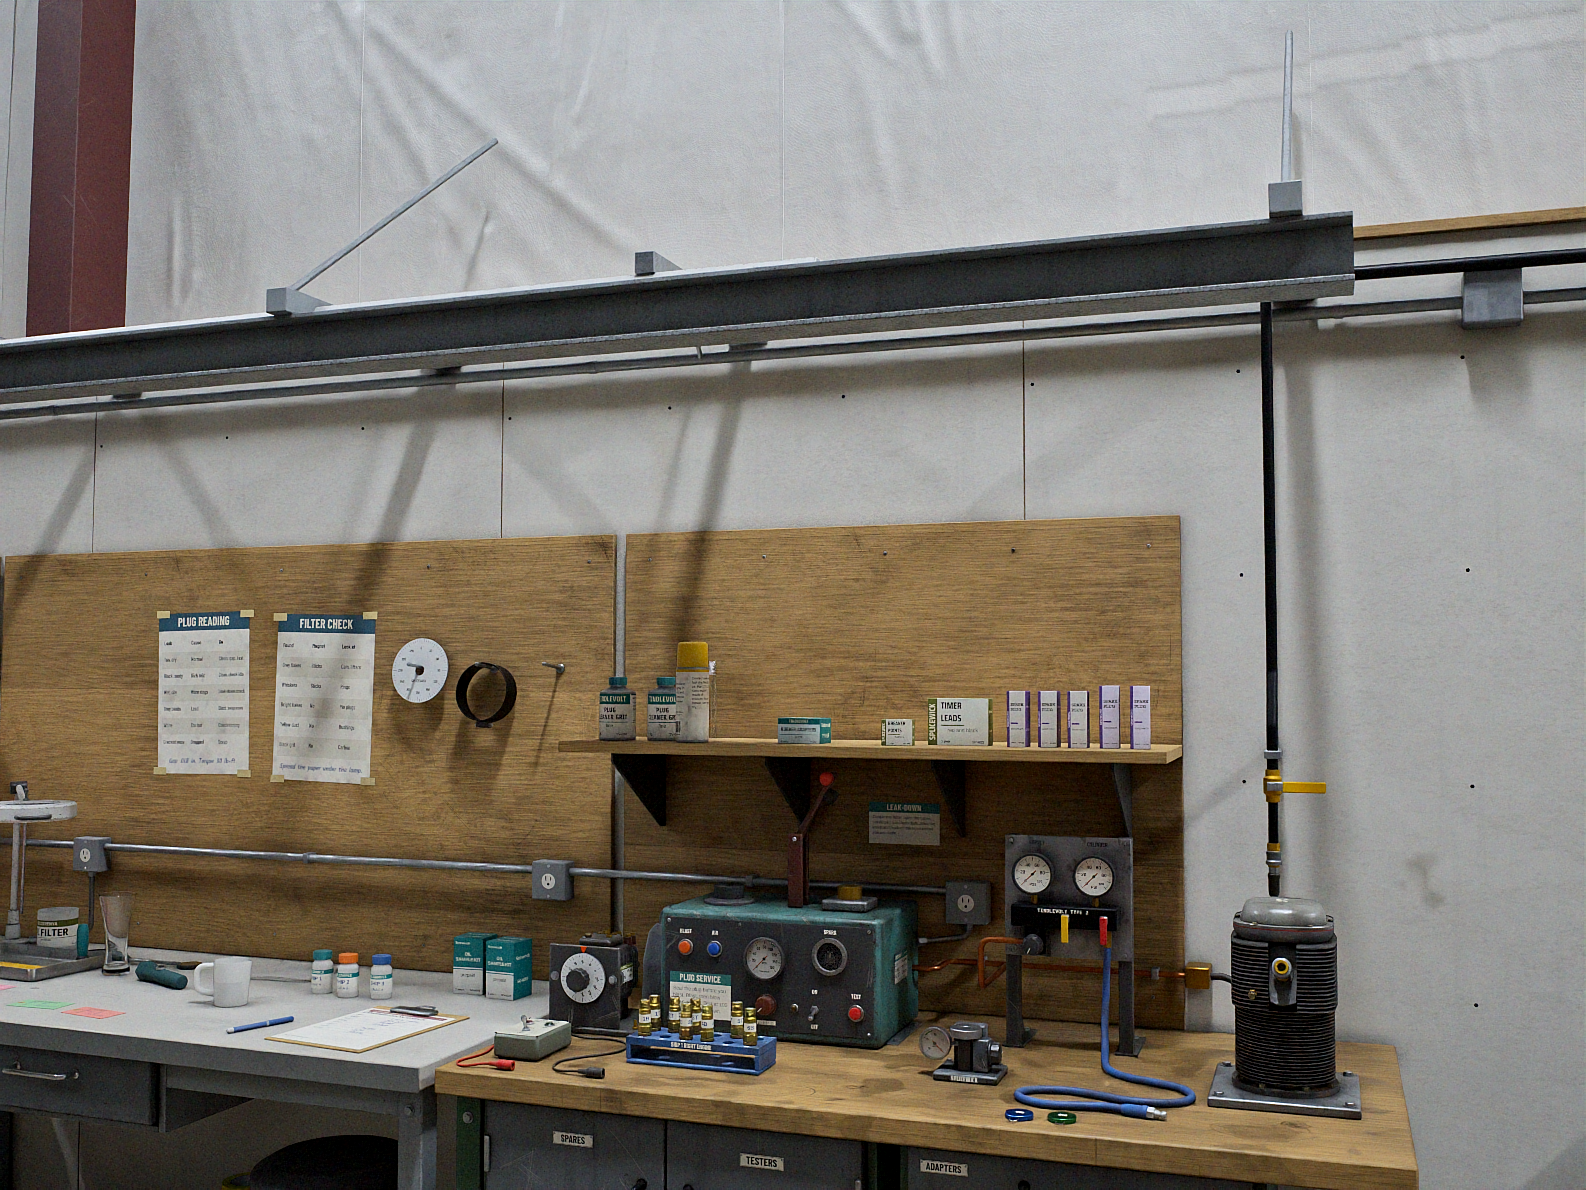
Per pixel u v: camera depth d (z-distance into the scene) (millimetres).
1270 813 2762
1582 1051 2661
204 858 3681
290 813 3601
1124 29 3316
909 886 3045
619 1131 2486
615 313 2772
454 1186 3421
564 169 3775
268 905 3609
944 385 3127
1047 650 3005
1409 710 2789
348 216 3995
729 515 3276
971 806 3040
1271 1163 2118
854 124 3524
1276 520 2888
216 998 3061
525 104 3822
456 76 3899
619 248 3714
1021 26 3394
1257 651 2887
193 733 3710
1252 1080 2398
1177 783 2906
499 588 3437
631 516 3356
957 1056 2565
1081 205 3329
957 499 3105
